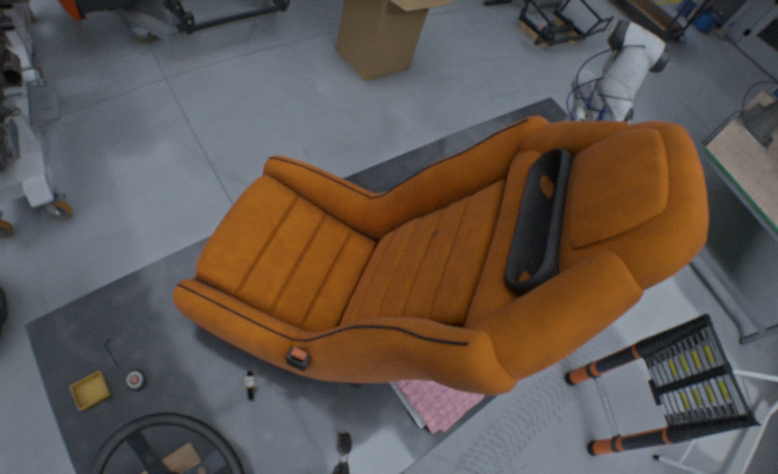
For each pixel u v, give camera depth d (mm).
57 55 2408
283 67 2773
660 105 3824
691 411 1371
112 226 1941
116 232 1932
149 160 2178
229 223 1029
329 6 3275
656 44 1112
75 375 937
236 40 2821
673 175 475
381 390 1122
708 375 1299
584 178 591
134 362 998
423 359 596
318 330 1037
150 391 974
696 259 2814
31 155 1706
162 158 2204
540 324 505
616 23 1152
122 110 2302
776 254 3156
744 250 3044
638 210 474
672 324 2450
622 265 469
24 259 1735
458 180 912
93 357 973
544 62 3594
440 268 802
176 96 2445
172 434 938
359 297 996
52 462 1378
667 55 1110
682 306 2547
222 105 2487
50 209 1798
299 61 2838
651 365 1569
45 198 1688
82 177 2026
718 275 2500
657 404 1524
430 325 628
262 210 1083
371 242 1205
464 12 3715
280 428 1013
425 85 3001
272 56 2808
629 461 1932
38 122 1664
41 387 1498
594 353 2214
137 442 793
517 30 3784
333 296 1085
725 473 2001
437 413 1066
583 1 3847
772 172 2374
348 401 1087
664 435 1469
